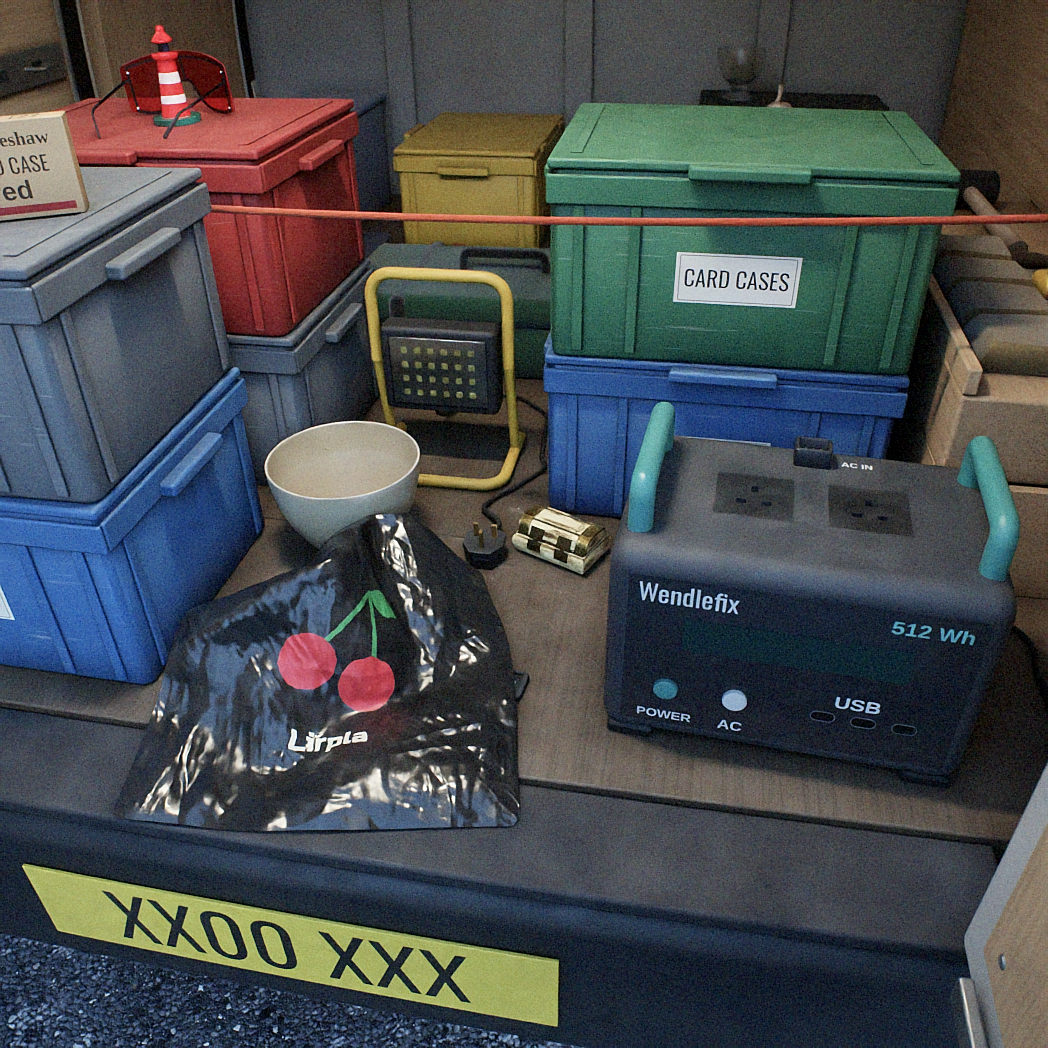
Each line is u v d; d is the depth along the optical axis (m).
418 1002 0.876
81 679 0.954
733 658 0.799
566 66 2.201
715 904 0.740
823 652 0.770
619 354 1.050
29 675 0.960
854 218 0.873
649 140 0.996
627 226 0.966
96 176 0.916
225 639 0.889
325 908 0.810
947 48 2.039
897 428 1.204
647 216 0.957
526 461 1.304
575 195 0.951
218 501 1.046
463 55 2.241
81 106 1.243
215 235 1.060
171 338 0.917
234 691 0.886
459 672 0.950
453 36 2.220
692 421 1.084
